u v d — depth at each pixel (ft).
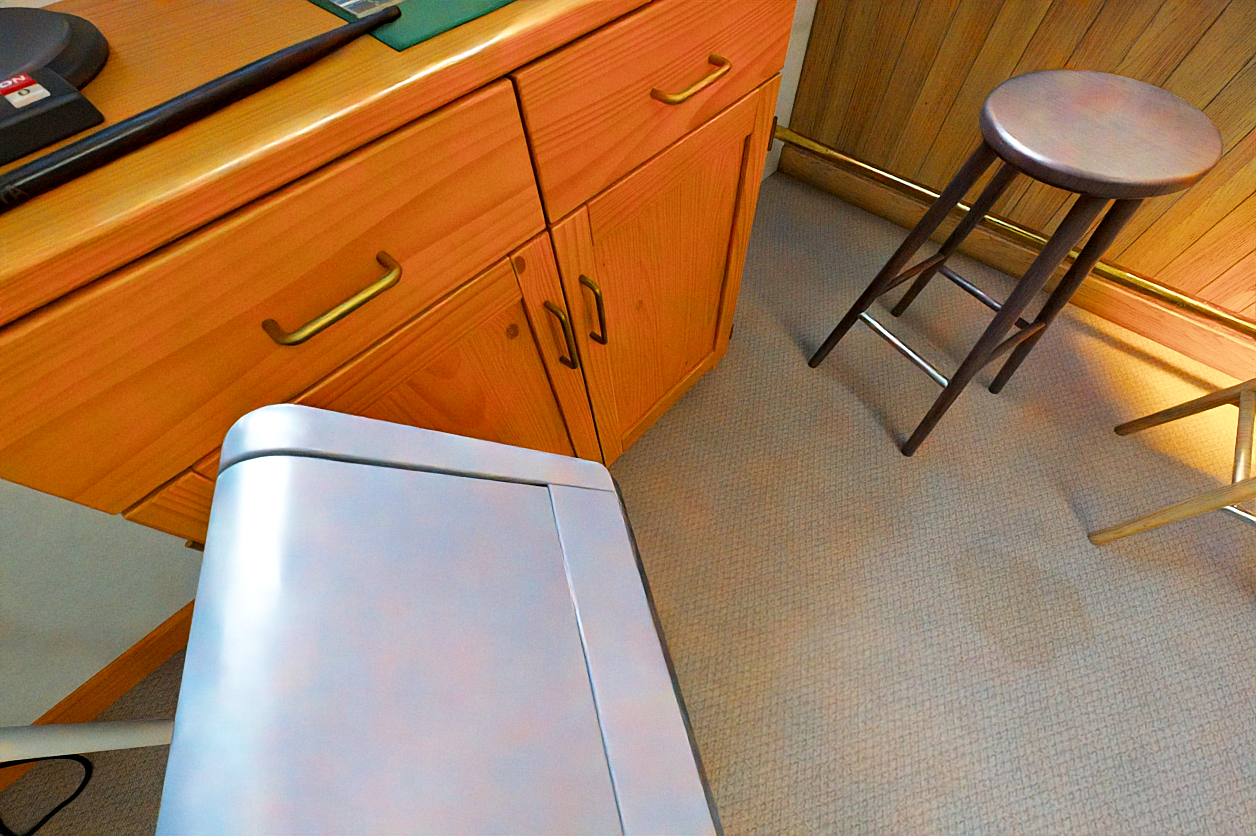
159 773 2.901
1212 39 3.016
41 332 0.895
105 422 1.053
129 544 2.626
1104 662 3.006
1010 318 2.714
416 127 1.176
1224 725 2.819
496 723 0.826
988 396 4.022
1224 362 3.995
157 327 1.022
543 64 1.321
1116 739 2.805
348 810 0.632
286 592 0.714
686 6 1.566
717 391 4.153
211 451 1.268
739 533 3.512
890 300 4.609
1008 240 4.544
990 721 2.873
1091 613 3.151
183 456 1.220
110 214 0.886
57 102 0.991
